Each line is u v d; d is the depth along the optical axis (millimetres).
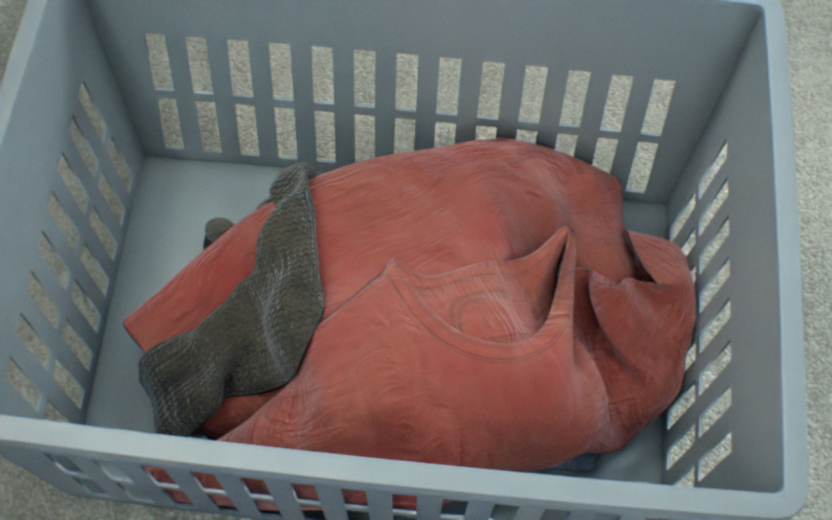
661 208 1185
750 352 890
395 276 958
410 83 1251
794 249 864
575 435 952
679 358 1031
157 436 794
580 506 784
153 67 1256
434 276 978
